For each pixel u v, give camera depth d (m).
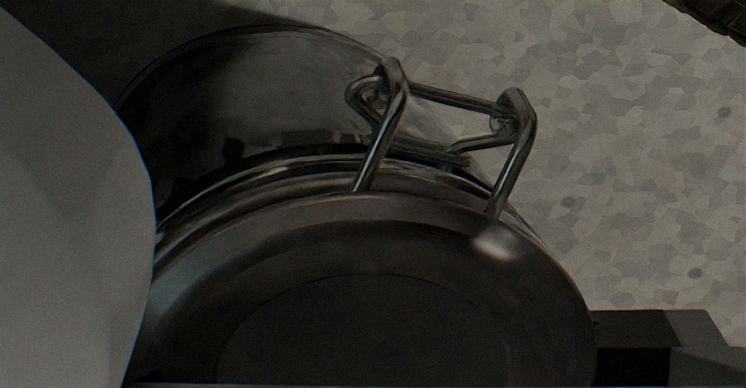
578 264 0.292
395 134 0.203
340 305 0.184
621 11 0.283
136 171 0.067
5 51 0.062
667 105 0.289
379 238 0.183
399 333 0.186
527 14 0.279
